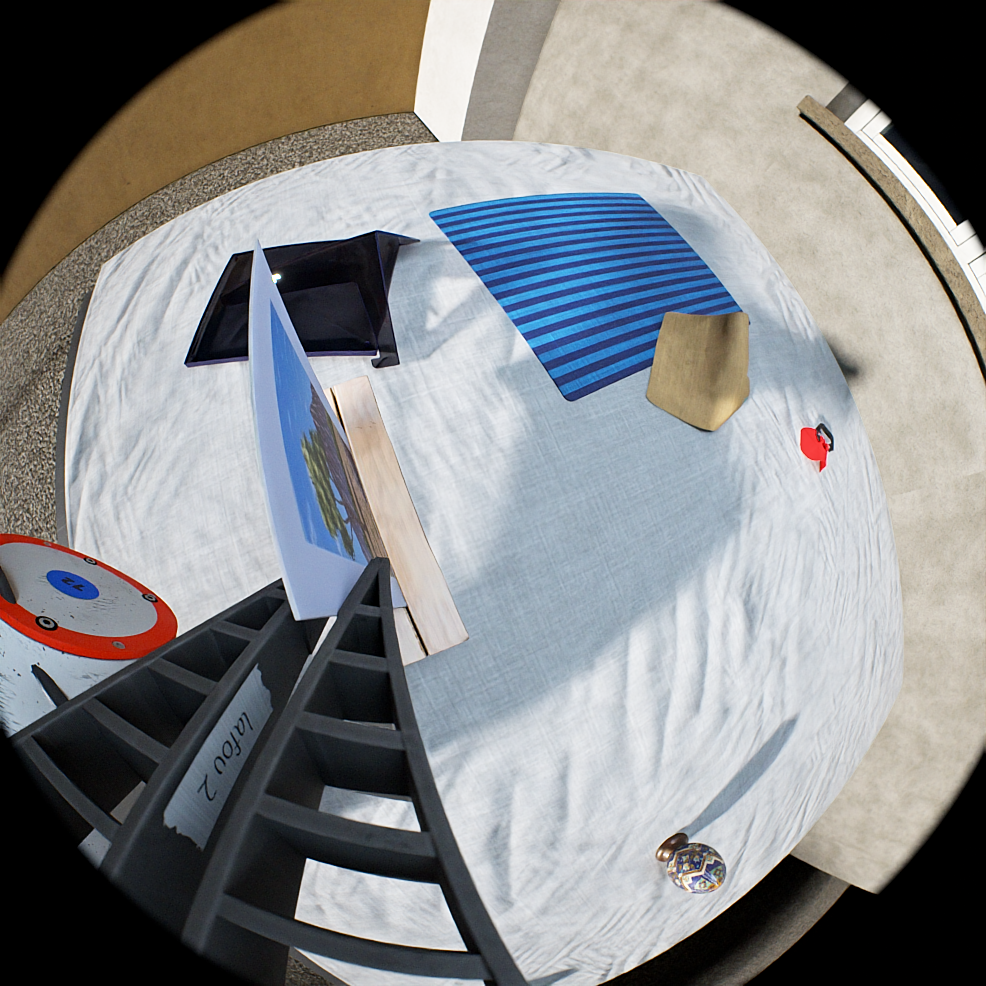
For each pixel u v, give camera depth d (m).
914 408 0.480
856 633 0.381
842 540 0.398
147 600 0.118
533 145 0.427
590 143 1.053
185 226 0.276
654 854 0.256
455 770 0.246
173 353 0.253
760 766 0.302
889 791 0.483
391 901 0.196
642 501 0.324
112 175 0.662
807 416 0.423
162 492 0.233
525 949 0.197
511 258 0.349
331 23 0.580
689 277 0.414
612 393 0.339
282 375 0.084
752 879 0.264
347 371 0.289
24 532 0.667
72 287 0.875
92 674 0.054
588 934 0.214
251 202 0.302
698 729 0.294
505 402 0.313
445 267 0.330
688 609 0.314
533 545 0.295
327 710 0.053
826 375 0.472
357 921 0.178
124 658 0.069
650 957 0.205
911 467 0.532
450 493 0.289
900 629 0.435
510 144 0.415
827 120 0.243
